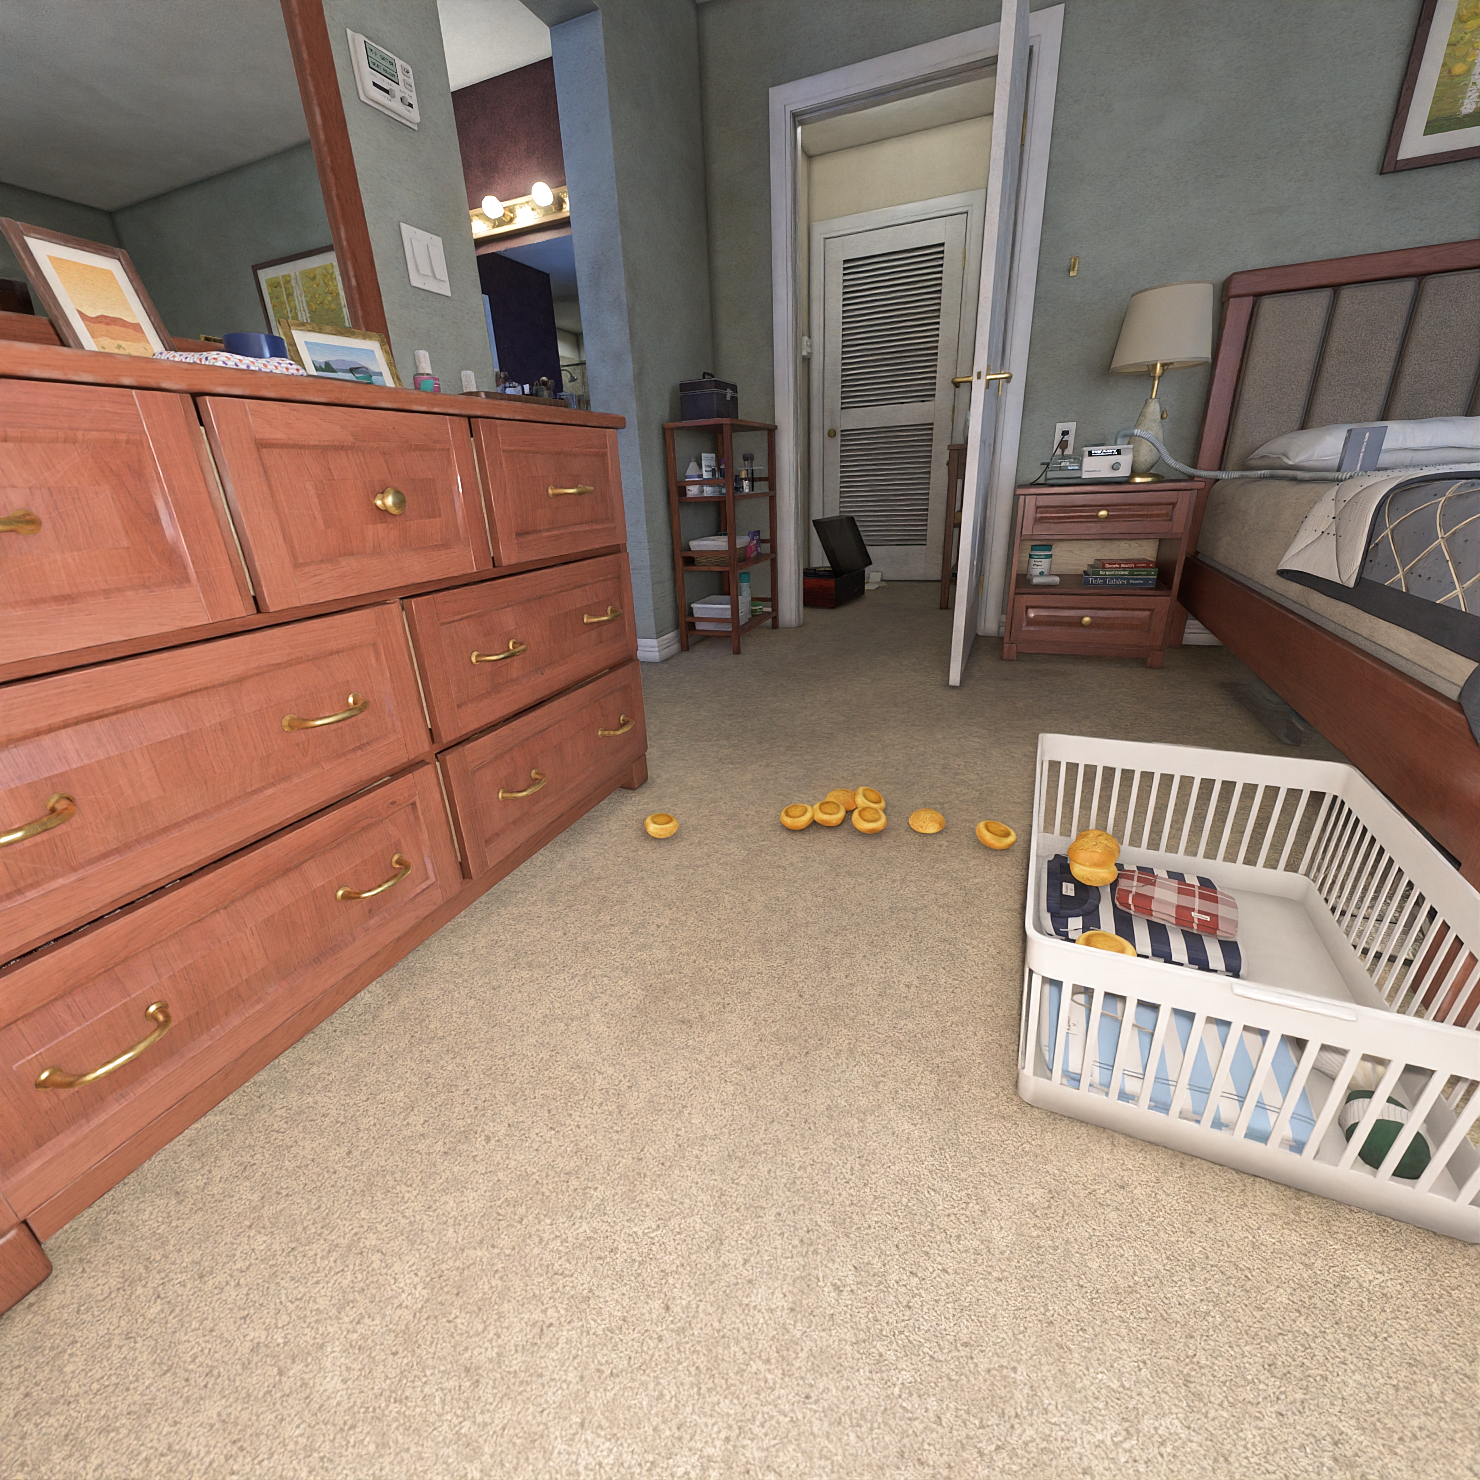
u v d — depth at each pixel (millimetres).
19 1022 606
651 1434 528
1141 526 2234
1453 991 845
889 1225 667
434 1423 541
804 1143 753
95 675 625
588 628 1350
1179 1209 668
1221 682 2204
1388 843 892
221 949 755
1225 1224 653
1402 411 2129
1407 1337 564
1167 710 1984
